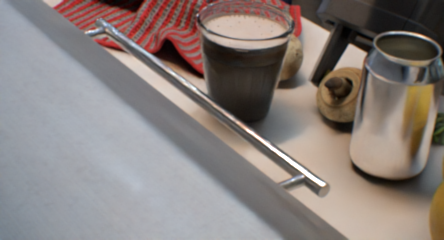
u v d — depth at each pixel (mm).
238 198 486
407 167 695
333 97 786
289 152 743
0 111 552
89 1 991
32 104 562
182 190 487
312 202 681
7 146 517
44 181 488
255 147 674
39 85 585
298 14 951
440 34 2386
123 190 484
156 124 559
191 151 538
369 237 645
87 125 543
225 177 519
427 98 665
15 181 486
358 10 773
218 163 549
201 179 498
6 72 599
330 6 786
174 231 455
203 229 457
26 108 557
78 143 524
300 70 878
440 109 822
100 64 668
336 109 770
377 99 671
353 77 775
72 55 635
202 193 486
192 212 470
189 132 599
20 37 648
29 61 615
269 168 720
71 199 474
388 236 647
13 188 480
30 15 710
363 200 686
